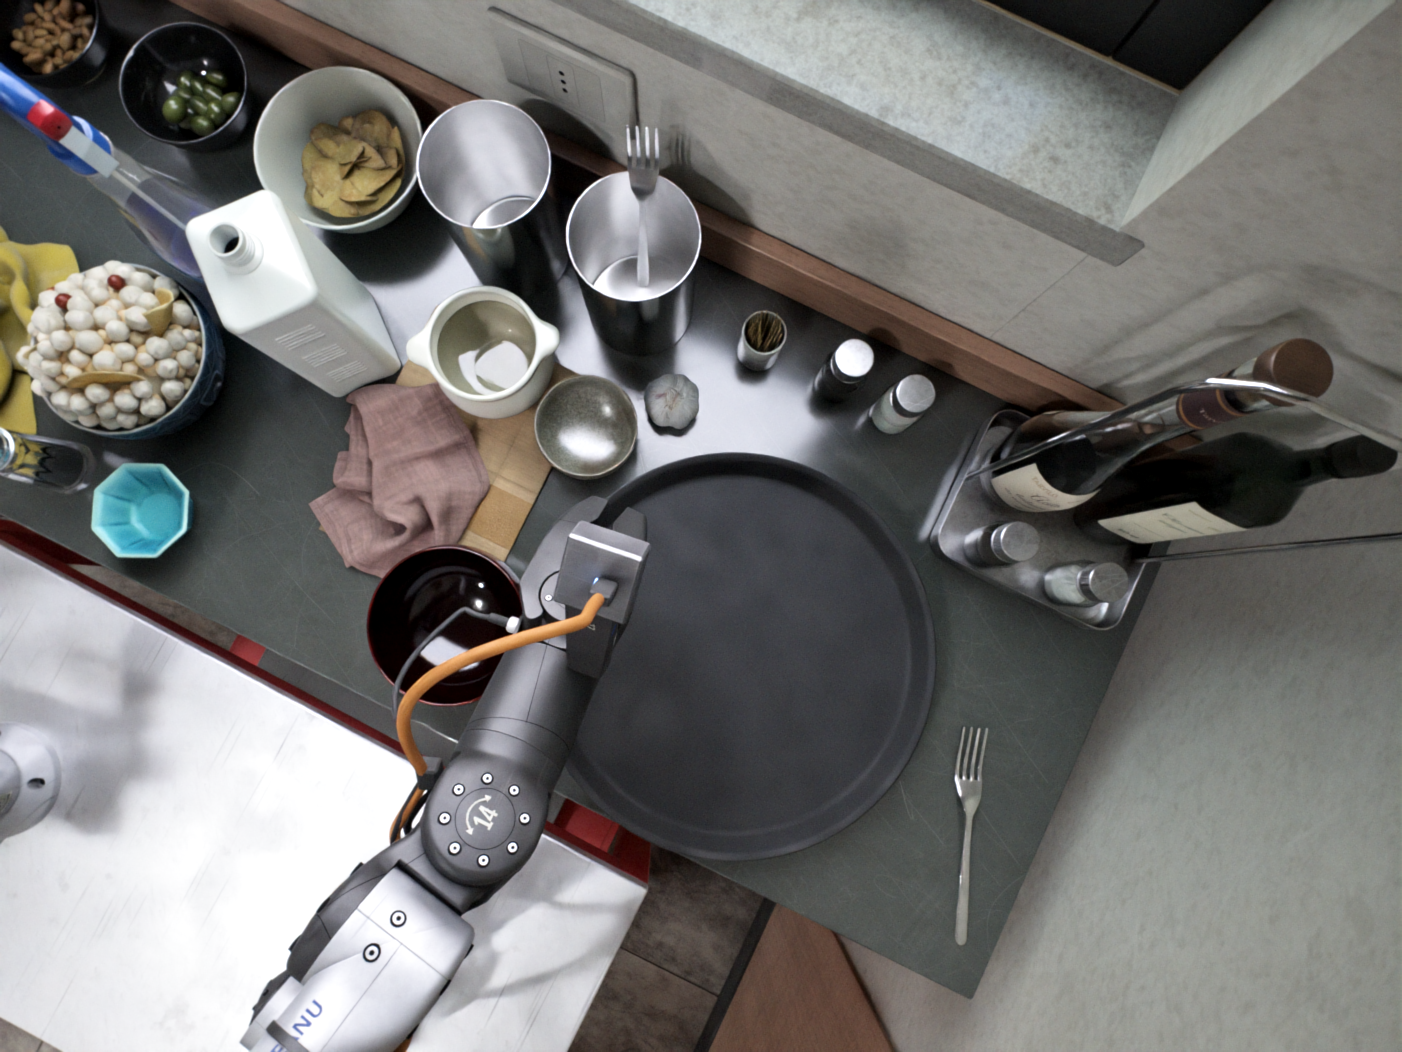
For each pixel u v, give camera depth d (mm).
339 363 647
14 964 709
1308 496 647
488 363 709
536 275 687
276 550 706
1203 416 450
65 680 729
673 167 644
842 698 685
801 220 630
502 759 430
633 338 669
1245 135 376
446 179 648
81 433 712
